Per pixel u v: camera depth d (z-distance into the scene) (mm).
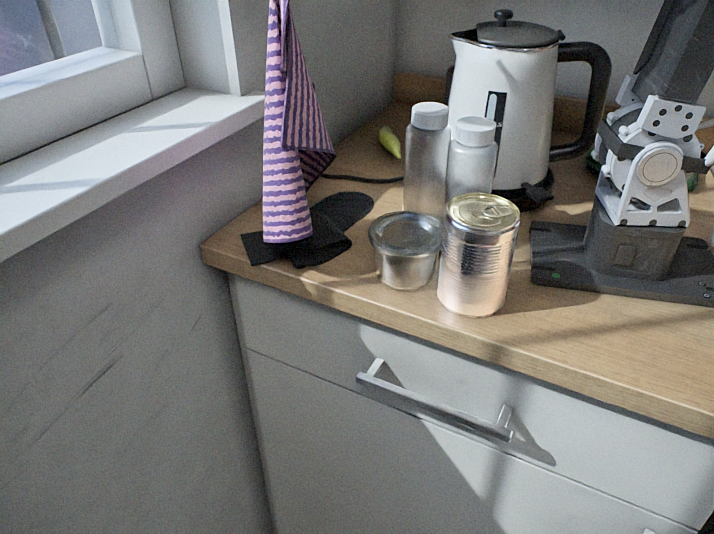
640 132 535
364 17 933
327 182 839
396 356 667
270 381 830
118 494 702
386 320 613
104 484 674
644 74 546
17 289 502
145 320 661
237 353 863
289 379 803
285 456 932
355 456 828
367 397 741
